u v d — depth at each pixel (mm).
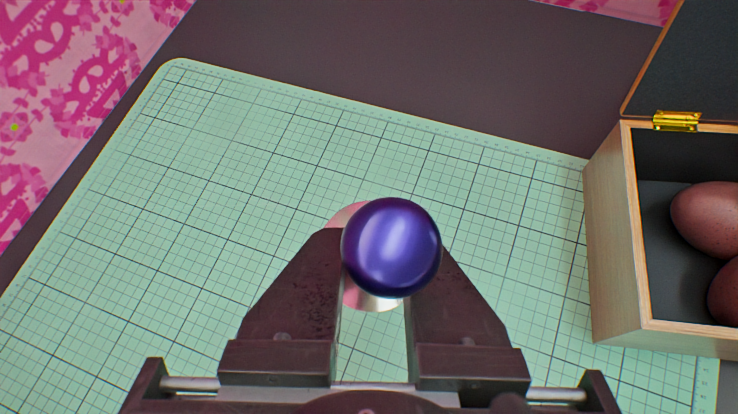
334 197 418
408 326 169
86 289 407
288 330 153
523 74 454
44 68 413
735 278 300
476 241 385
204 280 398
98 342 386
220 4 546
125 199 442
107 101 487
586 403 140
